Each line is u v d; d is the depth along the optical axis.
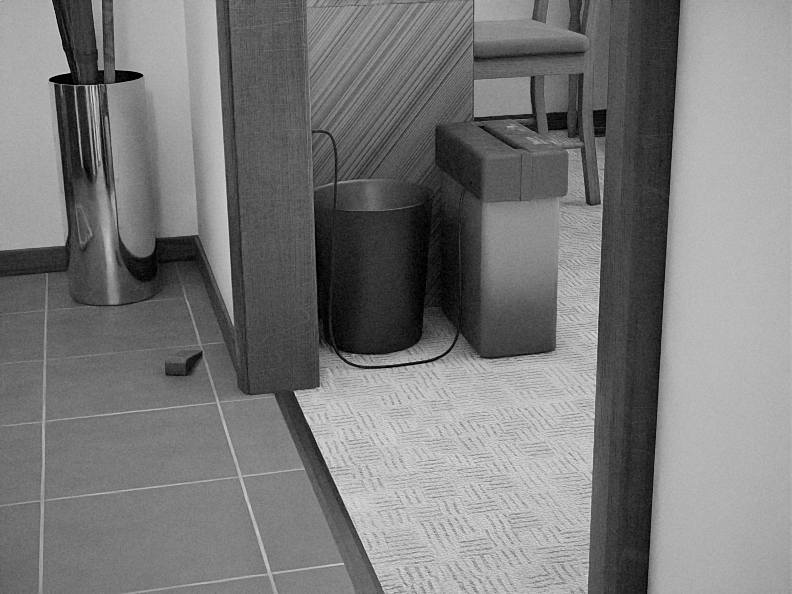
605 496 0.650
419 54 2.582
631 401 0.611
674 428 0.599
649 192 0.579
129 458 2.086
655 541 0.632
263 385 2.323
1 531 1.864
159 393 2.338
